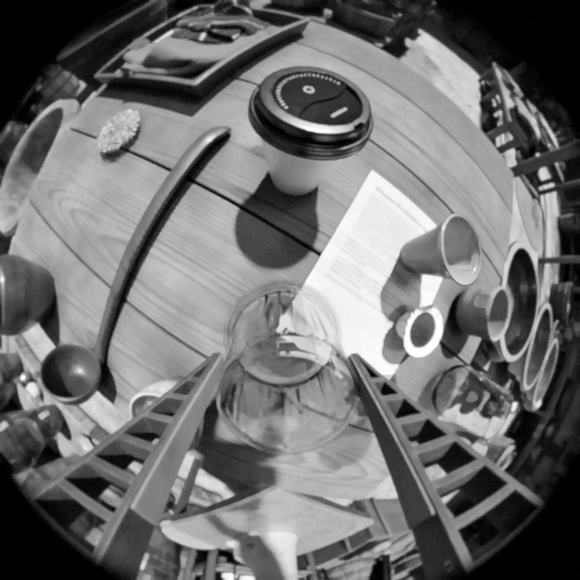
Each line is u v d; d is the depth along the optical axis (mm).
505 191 253
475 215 242
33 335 668
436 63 835
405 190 226
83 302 192
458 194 237
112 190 189
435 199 232
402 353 237
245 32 168
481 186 243
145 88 173
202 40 148
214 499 791
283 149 110
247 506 287
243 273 214
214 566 398
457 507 1263
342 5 353
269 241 214
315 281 220
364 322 228
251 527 294
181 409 56
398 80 216
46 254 177
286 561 211
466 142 236
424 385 247
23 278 114
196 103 191
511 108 487
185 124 193
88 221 187
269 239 214
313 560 611
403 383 242
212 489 846
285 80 91
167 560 327
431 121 226
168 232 202
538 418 1022
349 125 96
